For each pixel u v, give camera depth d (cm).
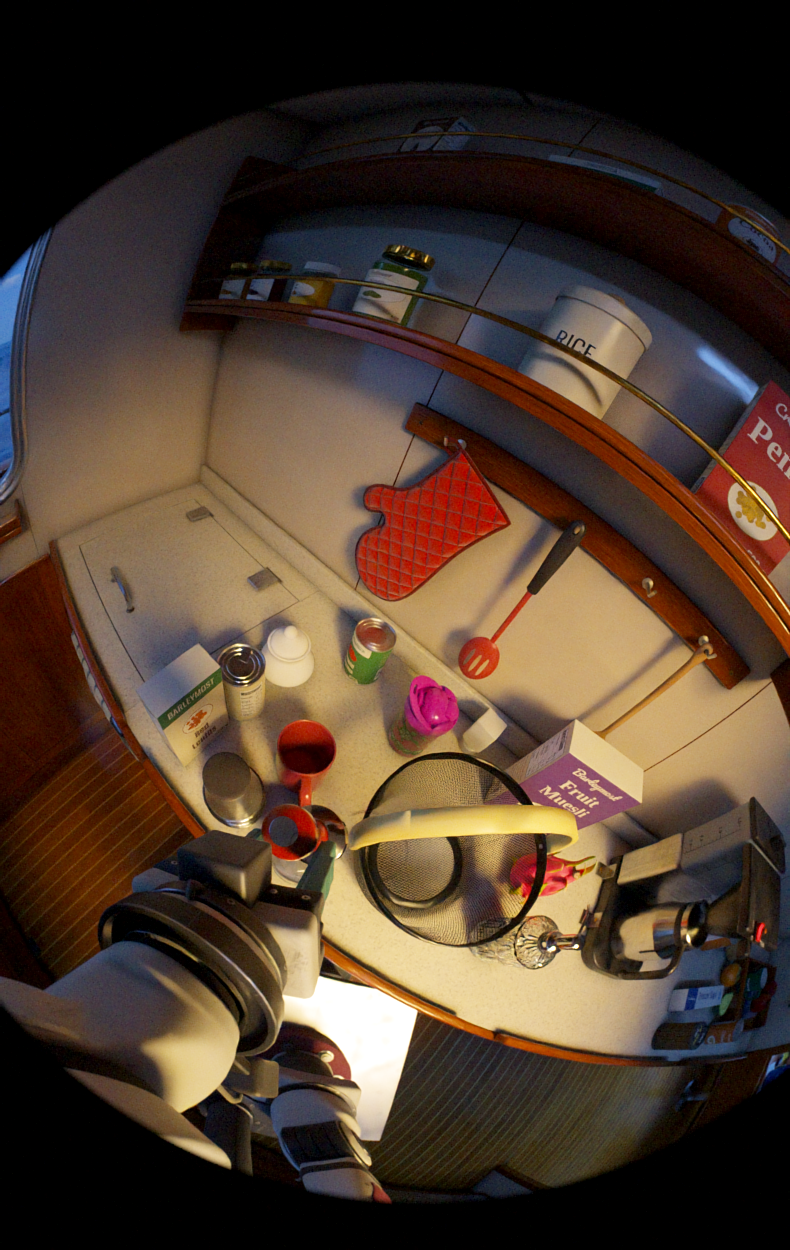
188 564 64.4
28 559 43.6
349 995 37.4
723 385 22.2
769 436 17.4
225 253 31.6
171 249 22.8
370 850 45.4
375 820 29.9
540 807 29.0
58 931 39.1
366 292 28.5
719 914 27.3
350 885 41.0
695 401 25.6
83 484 49.4
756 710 36.8
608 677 50.4
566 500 40.6
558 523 42.7
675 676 39.5
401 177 14.9
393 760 57.0
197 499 78.7
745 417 19.0
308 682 60.0
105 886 64.9
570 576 46.7
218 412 68.0
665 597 38.8
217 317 45.7
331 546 69.2
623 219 11.1
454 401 42.2
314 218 28.8
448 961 37.1
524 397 25.8
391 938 37.4
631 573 40.2
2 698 46.2
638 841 60.2
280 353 50.7
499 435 41.9
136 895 6.2
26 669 53.9
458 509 45.3
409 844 48.3
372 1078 25.2
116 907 5.4
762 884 24.3
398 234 28.2
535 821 27.7
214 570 66.5
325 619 70.8
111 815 83.1
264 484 71.2
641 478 24.0
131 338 34.7
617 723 47.6
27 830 54.6
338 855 26.3
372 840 28.7
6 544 35.0
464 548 48.8
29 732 60.2
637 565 39.3
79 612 45.0
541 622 52.8
